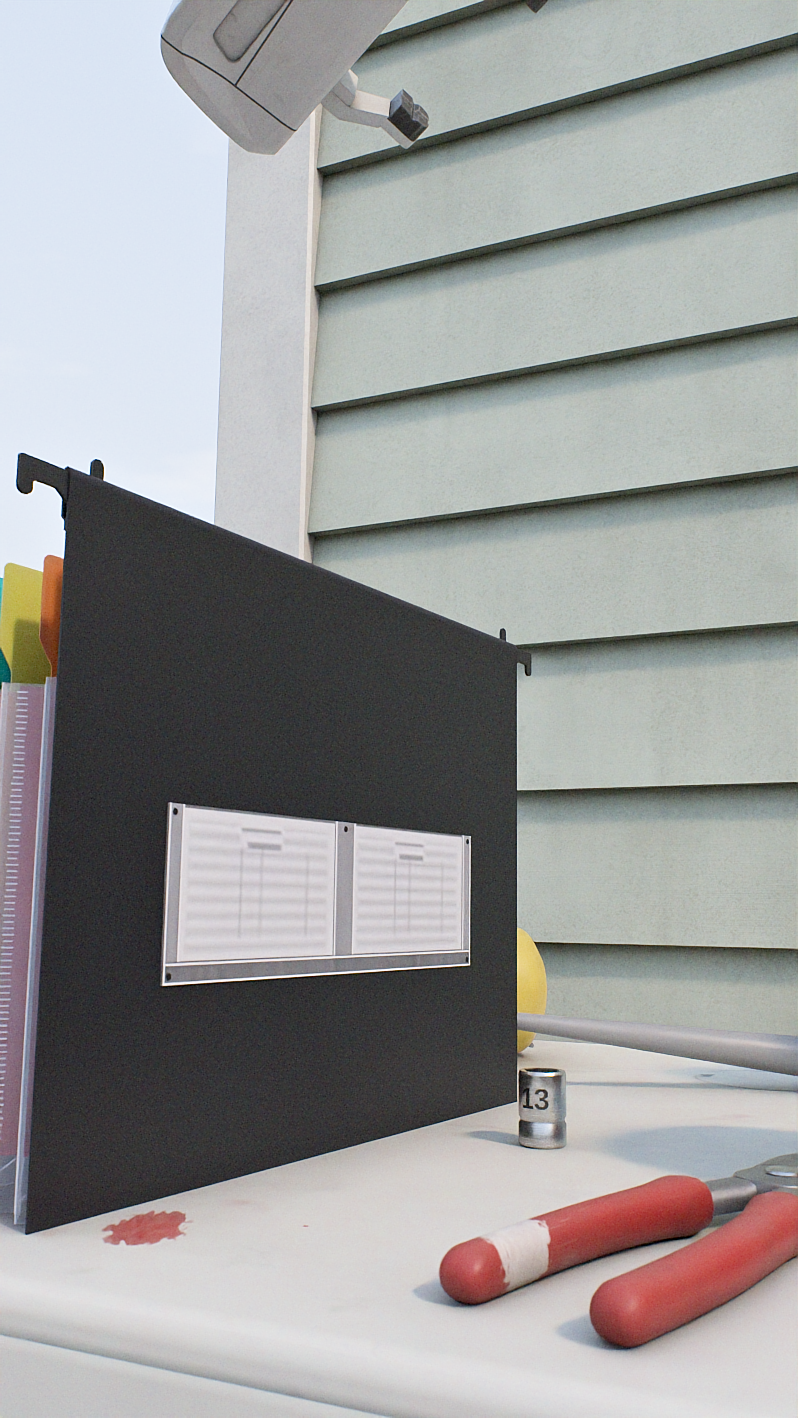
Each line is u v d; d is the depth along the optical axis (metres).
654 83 1.004
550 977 0.930
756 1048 0.624
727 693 0.901
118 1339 0.280
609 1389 0.237
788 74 0.953
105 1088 0.367
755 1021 0.859
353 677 0.494
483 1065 0.559
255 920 0.430
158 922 0.391
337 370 1.087
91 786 0.371
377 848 0.498
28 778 0.382
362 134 1.112
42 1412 0.286
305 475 1.076
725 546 0.917
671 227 0.978
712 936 0.874
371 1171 0.426
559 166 1.024
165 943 0.391
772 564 0.898
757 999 0.862
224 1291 0.292
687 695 0.914
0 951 0.387
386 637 0.516
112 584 0.384
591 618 0.949
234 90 0.570
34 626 0.434
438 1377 0.248
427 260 1.062
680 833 0.903
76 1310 0.288
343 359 1.088
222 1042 0.412
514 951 0.593
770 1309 0.284
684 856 0.897
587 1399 0.236
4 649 0.422
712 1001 0.875
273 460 1.089
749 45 0.959
